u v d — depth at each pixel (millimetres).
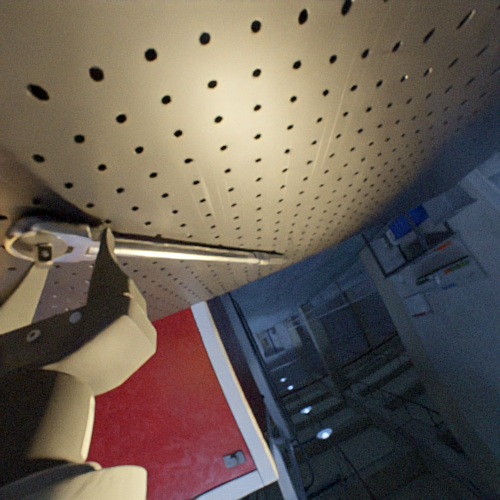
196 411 560
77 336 80
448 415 3846
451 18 125
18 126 86
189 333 639
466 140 307
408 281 3958
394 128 208
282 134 167
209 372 599
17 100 79
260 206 250
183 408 563
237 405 563
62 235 134
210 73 105
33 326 85
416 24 118
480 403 3125
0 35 68
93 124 101
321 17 96
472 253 2488
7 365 72
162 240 230
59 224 132
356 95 153
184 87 106
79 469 62
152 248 209
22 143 92
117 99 96
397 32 117
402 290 4217
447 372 3507
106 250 139
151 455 514
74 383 79
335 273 7038
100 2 68
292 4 87
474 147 350
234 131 148
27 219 120
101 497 51
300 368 21324
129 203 165
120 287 109
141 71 90
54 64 75
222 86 115
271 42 100
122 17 72
